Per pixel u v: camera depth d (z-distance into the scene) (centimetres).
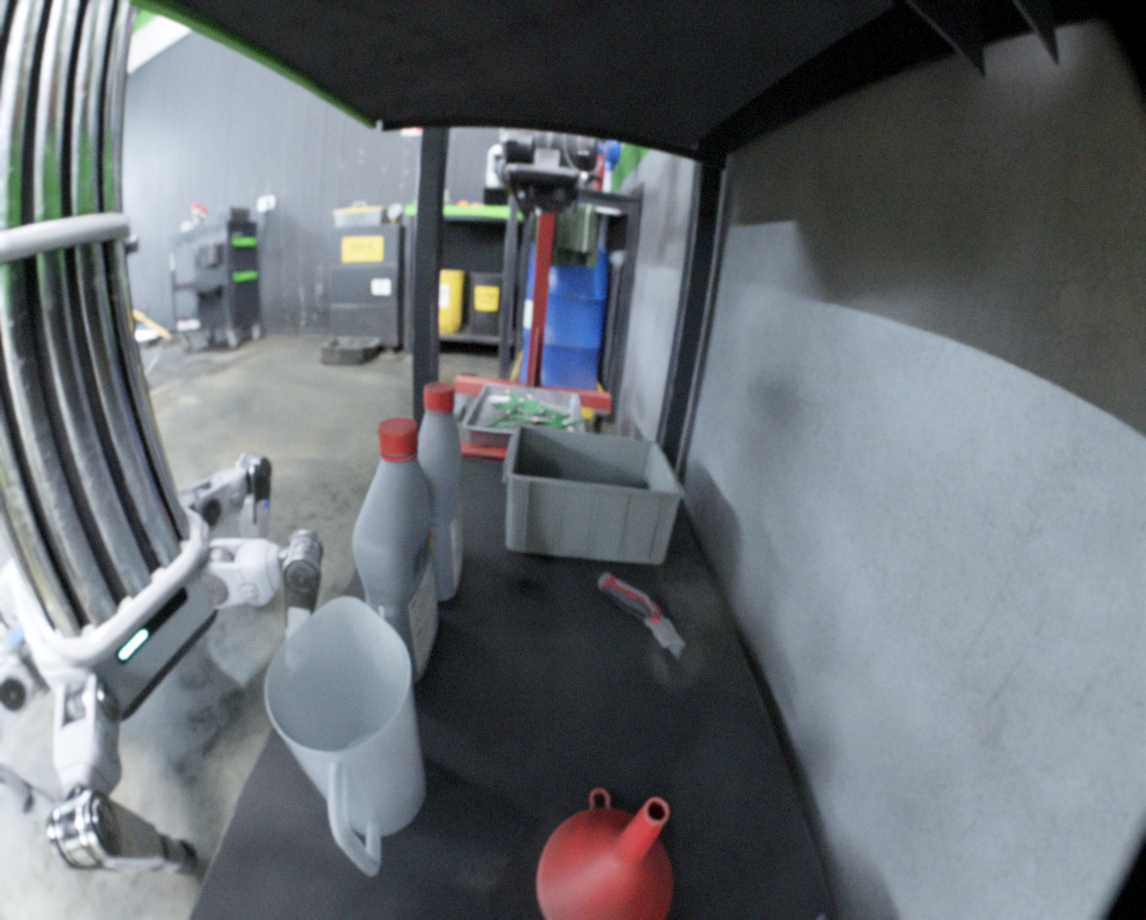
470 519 67.8
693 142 39.5
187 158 221.5
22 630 15.6
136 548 25.1
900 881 14.7
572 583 56.9
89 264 18.0
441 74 29.3
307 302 284.8
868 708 25.6
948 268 19.4
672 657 46.2
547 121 42.5
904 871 14.8
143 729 33.9
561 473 76.7
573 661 44.9
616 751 35.1
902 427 26.3
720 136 41.8
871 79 21.9
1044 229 9.2
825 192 35.6
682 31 18.8
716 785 31.4
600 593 55.6
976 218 15.4
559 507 58.3
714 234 65.7
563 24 20.7
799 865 22.8
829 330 37.5
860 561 30.7
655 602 54.8
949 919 8.5
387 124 42.1
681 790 31.3
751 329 57.2
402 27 20.5
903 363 26.0
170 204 236.4
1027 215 10.4
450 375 213.0
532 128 42.9
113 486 22.9
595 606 53.3
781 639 42.6
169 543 29.6
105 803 12.6
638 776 32.7
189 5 9.7
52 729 22.5
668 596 56.0
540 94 33.8
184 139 213.1
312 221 259.3
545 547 61.0
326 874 20.6
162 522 29.0
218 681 47.2
